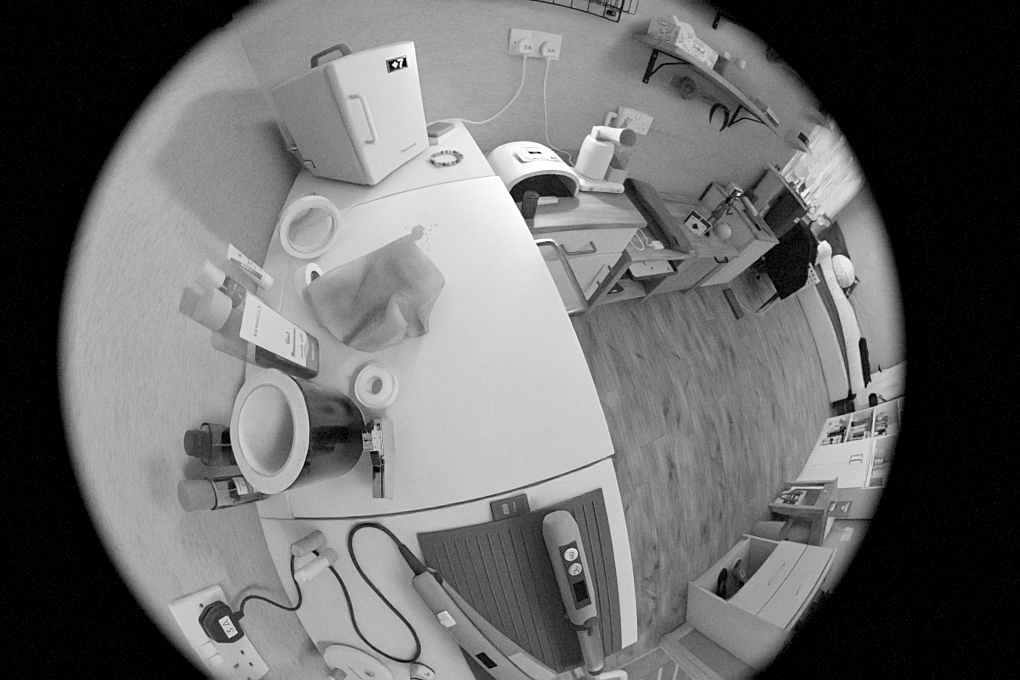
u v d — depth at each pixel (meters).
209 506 0.115
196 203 0.155
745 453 0.880
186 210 0.139
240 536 0.164
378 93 0.223
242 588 0.115
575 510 0.217
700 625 0.426
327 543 0.202
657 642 0.525
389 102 0.252
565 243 0.578
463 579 0.193
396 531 0.213
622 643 0.146
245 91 0.146
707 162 0.624
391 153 0.340
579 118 0.521
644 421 0.973
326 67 0.131
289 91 0.167
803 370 1.030
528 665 0.134
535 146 0.468
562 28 0.219
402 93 0.254
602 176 0.497
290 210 0.230
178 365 0.151
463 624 0.143
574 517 0.214
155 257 0.104
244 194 0.266
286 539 0.197
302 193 0.392
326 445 0.171
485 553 0.204
